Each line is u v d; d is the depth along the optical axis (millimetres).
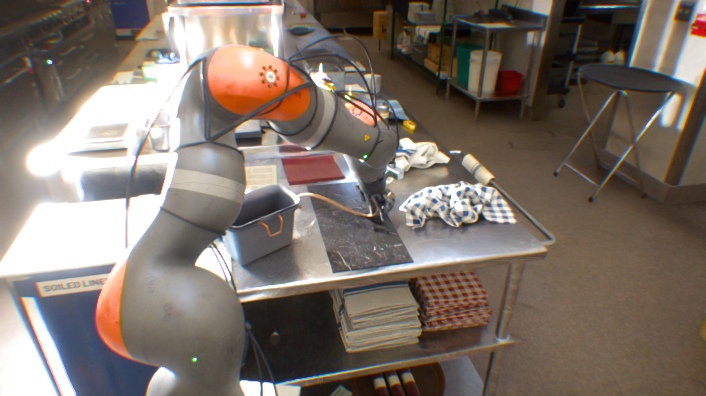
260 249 1228
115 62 6672
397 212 1461
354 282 1195
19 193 3303
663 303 2386
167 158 1716
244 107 814
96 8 6067
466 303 1490
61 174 1655
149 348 723
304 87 868
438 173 1706
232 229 1132
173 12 2068
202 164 780
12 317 2242
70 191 1691
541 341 2151
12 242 2782
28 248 1354
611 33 6030
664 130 3228
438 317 1487
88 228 1449
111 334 746
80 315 1402
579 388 1928
